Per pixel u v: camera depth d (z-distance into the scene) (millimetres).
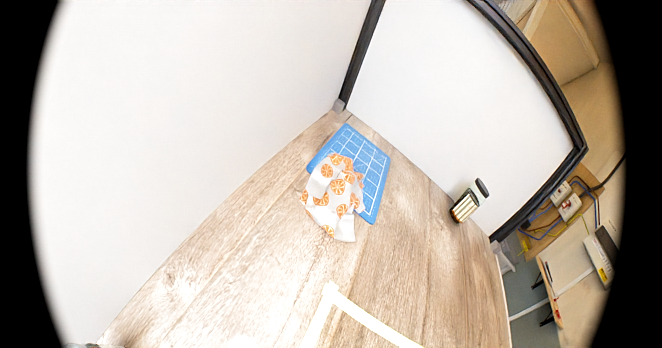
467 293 349
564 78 561
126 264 112
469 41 368
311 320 229
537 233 685
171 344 126
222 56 157
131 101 83
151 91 98
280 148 423
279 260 270
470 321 294
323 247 315
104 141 67
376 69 579
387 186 501
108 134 70
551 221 581
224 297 201
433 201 554
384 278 315
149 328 119
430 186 608
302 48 292
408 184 552
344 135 576
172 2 79
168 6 78
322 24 303
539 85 266
